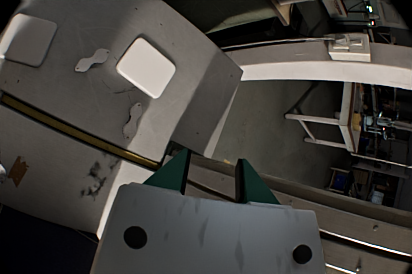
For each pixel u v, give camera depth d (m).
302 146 2.652
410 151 4.653
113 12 0.311
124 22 0.331
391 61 0.383
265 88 1.916
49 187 0.292
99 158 0.353
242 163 0.116
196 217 0.058
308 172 2.961
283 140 2.271
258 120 1.908
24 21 0.193
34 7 0.202
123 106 0.368
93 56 0.302
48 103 0.274
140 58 0.359
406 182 4.505
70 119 0.306
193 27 0.433
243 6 0.729
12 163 0.239
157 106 0.414
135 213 0.055
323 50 0.564
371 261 0.140
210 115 0.508
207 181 0.332
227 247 0.052
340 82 3.767
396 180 5.597
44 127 0.276
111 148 0.377
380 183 5.723
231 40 0.997
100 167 0.356
